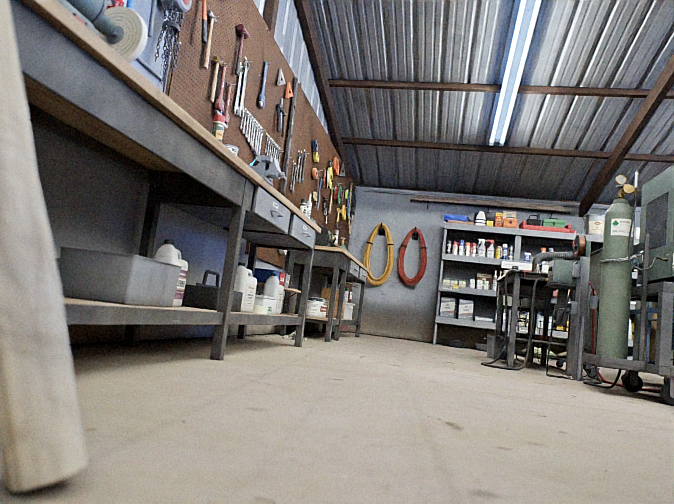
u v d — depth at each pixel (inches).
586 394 118.06
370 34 221.55
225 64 131.61
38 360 27.15
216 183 86.91
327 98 251.10
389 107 266.05
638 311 185.47
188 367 81.24
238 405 56.65
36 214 28.62
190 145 76.96
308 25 208.31
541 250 298.09
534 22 192.71
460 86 239.39
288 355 122.23
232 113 141.54
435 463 42.98
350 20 216.17
